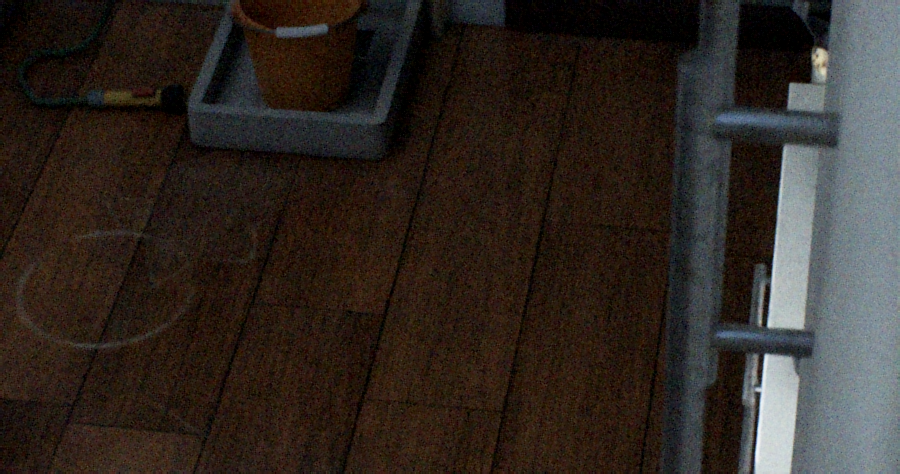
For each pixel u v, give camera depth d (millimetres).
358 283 3621
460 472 3311
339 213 3751
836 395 437
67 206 3779
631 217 3727
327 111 3902
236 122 3841
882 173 298
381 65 4003
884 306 259
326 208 3761
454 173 3821
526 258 3657
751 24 4036
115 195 3797
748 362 2349
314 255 3674
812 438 671
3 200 3794
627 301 3576
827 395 517
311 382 3456
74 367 3492
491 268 3641
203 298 3602
